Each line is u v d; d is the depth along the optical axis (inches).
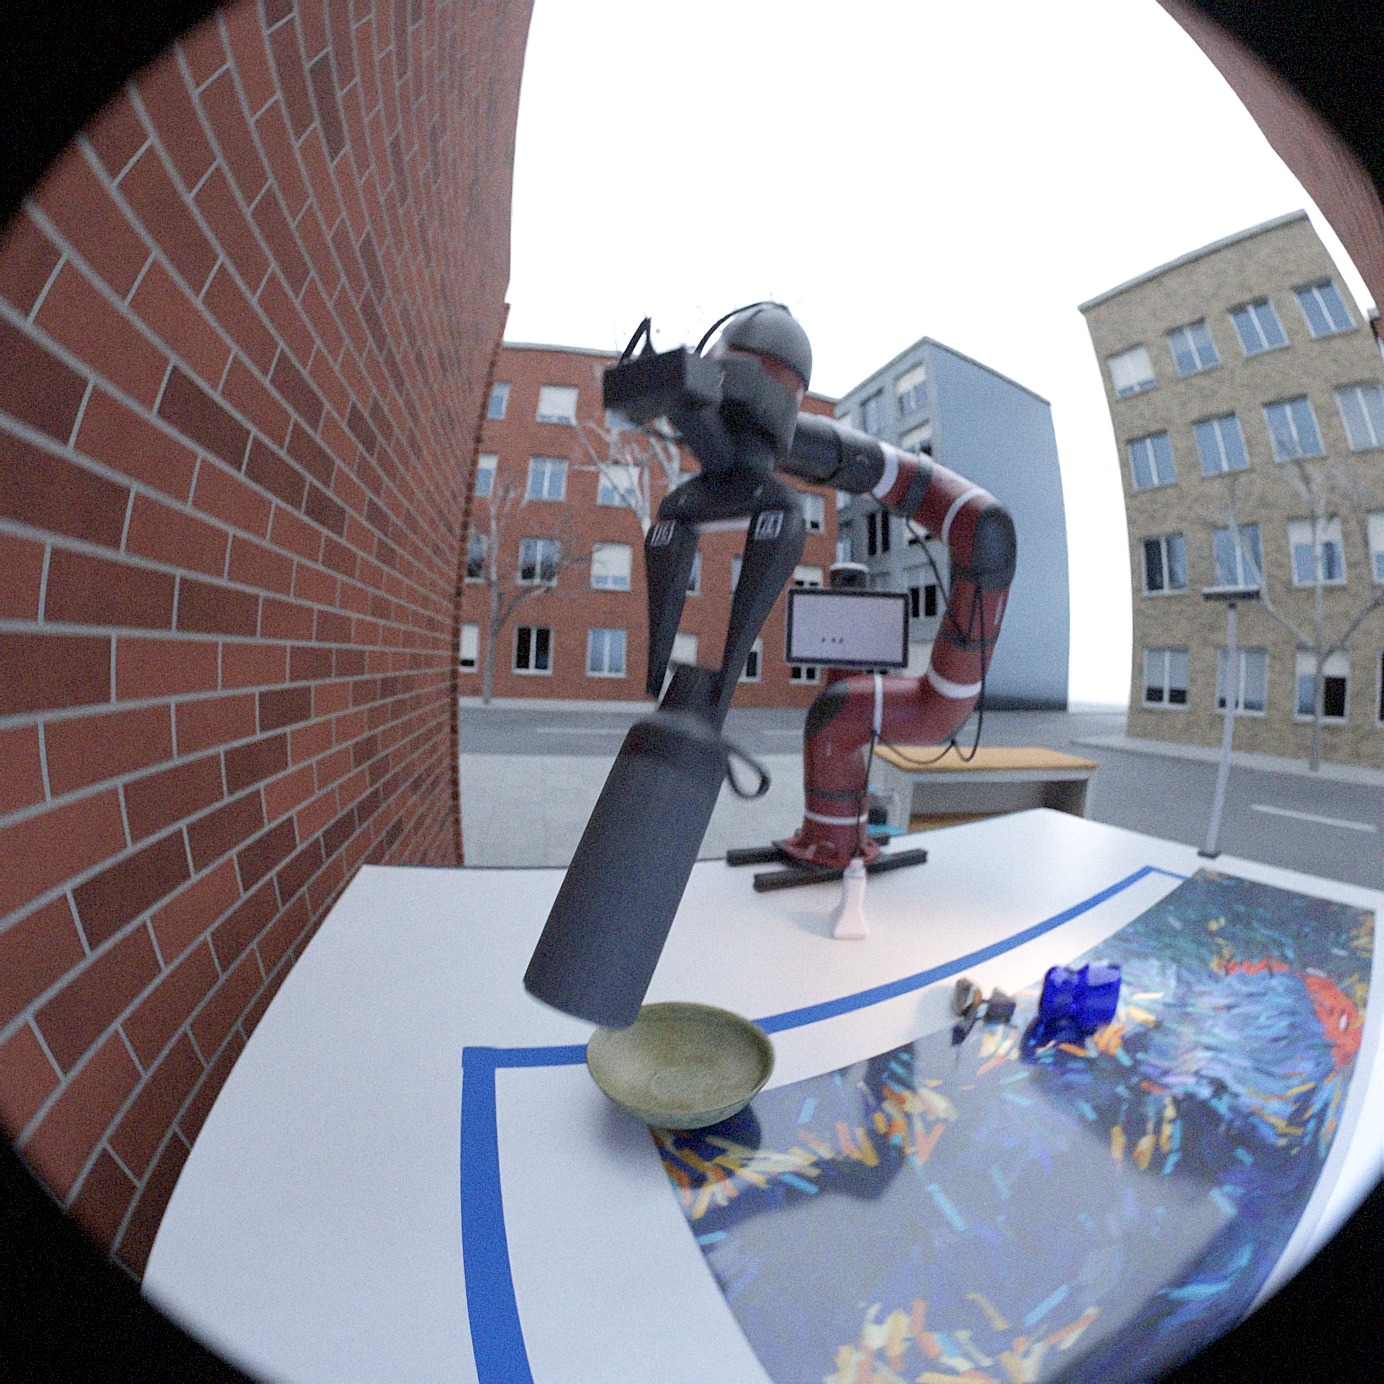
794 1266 7.55
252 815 22.10
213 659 18.55
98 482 8.37
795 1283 6.90
